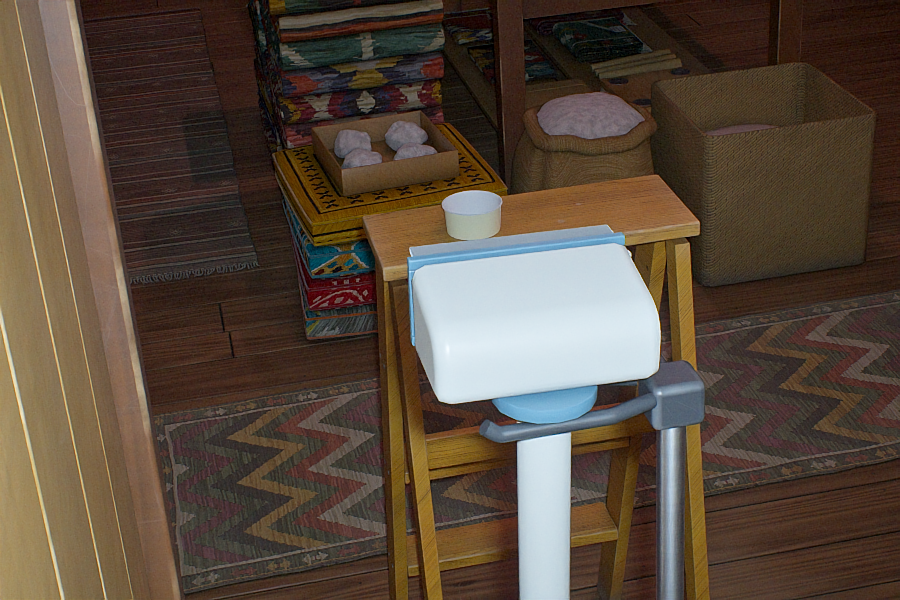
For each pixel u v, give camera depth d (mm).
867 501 3086
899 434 3288
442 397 767
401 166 3727
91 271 815
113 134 5221
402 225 2131
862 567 2900
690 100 4189
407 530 3085
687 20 5976
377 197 3704
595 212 2130
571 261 804
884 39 5622
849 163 3873
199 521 3158
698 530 2226
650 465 3239
